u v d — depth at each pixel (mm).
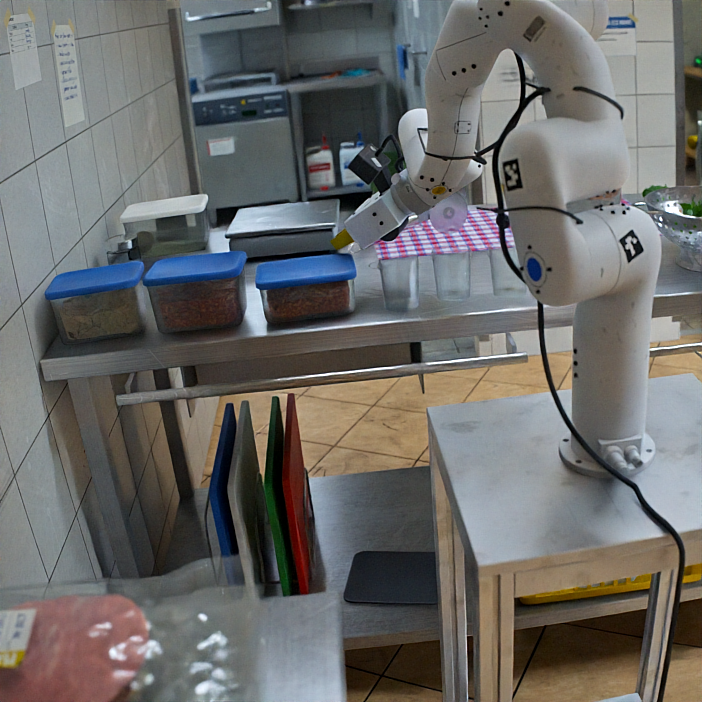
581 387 1008
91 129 1798
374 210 1369
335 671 680
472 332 1389
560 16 884
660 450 1059
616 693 1741
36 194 1425
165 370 2067
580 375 1004
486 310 1384
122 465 1836
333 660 692
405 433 2912
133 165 2184
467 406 1222
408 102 5476
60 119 1578
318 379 1343
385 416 3037
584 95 895
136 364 1378
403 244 1754
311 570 1841
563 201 870
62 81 1594
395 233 1410
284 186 5593
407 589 1789
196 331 1416
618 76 2960
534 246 901
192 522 2098
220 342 1372
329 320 1404
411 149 1258
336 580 1846
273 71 5912
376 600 1765
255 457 2023
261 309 1483
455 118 1159
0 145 1261
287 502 1673
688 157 6359
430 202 1365
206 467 2816
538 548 906
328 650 704
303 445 2898
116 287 1374
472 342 3561
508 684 967
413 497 2121
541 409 1193
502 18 913
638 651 1850
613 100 905
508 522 956
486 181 3101
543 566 898
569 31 884
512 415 1185
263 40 5816
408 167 1265
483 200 3128
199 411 2839
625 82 2970
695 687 1716
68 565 1407
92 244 1761
